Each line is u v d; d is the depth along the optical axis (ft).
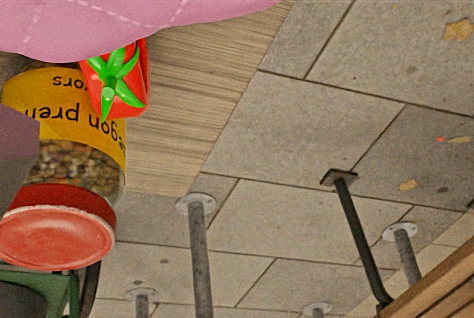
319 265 7.365
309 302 8.155
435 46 4.747
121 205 5.955
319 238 6.863
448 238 7.171
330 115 5.248
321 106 5.146
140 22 0.632
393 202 6.442
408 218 6.729
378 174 6.010
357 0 4.317
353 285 7.894
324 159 5.727
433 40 4.695
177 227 6.371
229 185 5.890
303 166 5.777
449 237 7.155
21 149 0.285
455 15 4.523
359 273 7.645
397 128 5.482
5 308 5.245
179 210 6.089
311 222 6.579
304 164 5.754
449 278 4.545
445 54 4.826
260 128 5.282
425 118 5.414
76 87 1.100
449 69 4.963
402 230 6.829
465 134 5.657
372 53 4.732
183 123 1.380
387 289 8.083
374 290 5.281
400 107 5.265
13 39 0.629
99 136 1.068
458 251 4.399
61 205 0.964
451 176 6.174
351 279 7.752
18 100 1.077
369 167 5.902
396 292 8.187
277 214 6.383
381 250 7.238
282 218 6.454
